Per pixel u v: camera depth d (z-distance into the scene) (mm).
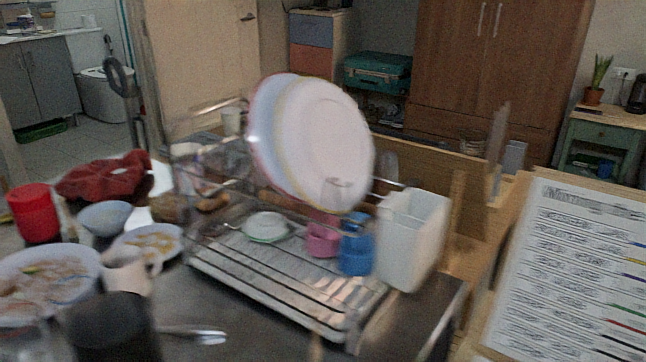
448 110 3023
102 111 4013
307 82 748
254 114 720
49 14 3728
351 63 3405
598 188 704
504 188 1360
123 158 1328
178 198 910
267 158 715
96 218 1110
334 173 741
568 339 701
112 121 4031
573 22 2416
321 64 3582
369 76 3360
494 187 1263
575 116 2741
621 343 668
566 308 707
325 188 719
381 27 3669
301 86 734
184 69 2809
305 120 710
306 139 703
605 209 696
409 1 3454
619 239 683
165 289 921
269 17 3455
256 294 882
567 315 706
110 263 888
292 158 686
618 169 2958
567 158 3109
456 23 2766
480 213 1016
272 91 747
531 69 2624
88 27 3972
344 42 3592
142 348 578
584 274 700
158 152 1598
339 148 764
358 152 801
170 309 870
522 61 2635
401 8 3511
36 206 1013
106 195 1176
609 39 2822
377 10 3632
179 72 2790
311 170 703
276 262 972
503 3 2574
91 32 3959
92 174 1254
